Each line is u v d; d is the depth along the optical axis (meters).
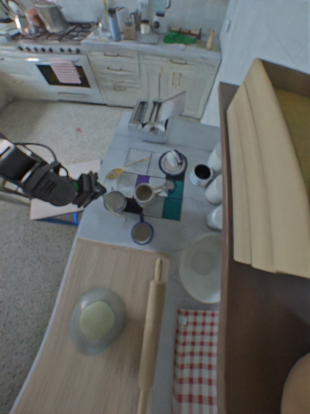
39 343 0.906
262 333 0.151
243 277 0.181
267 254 0.132
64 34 1.267
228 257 0.192
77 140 1.755
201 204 0.659
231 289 0.174
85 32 1.353
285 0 0.428
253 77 0.210
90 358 0.374
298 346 0.147
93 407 0.338
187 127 0.857
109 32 1.338
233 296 0.170
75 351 0.378
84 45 1.236
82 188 0.352
